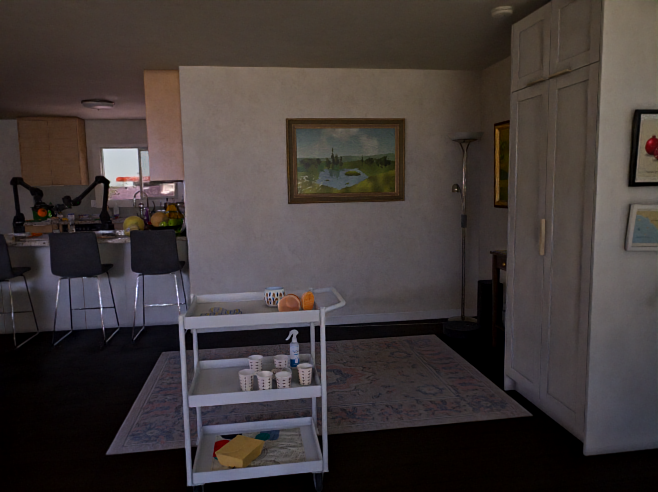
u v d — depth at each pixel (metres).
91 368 3.786
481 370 3.595
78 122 7.352
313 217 4.705
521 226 2.984
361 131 4.633
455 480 2.274
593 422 2.441
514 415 2.884
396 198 4.742
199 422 2.453
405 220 4.841
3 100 5.889
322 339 2.089
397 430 2.745
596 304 2.373
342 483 2.268
